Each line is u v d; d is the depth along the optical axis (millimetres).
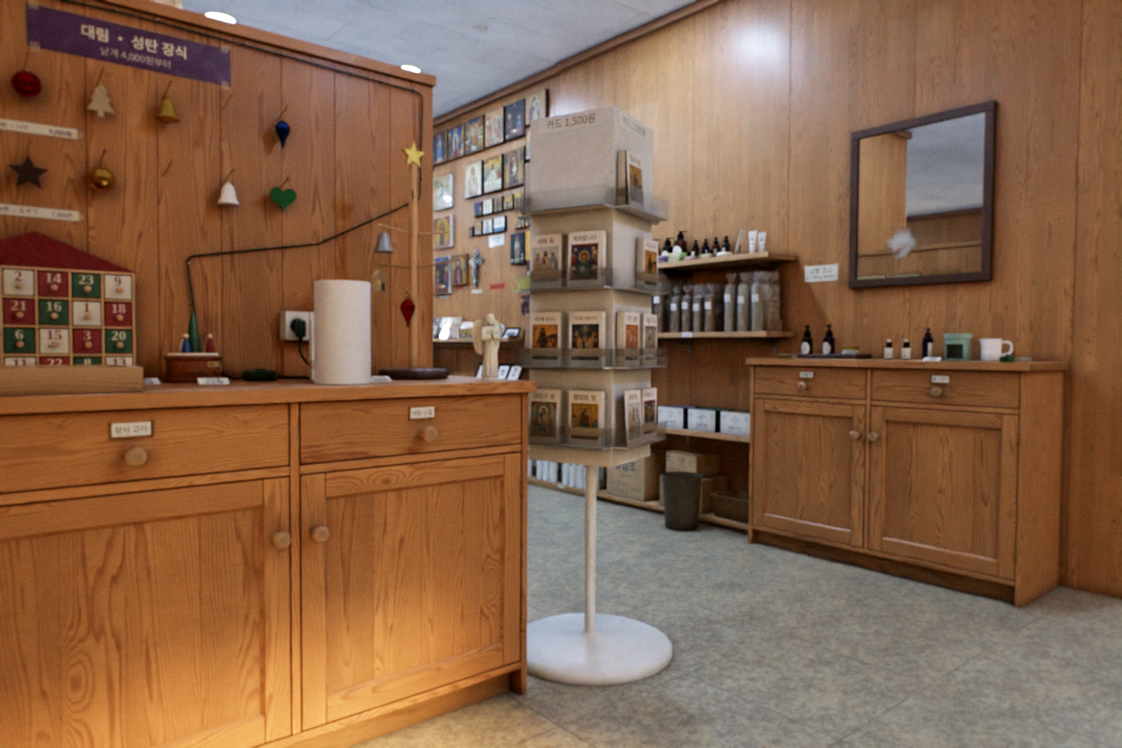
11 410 1223
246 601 1495
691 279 4187
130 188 1768
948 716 1832
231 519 1472
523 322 5392
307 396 1535
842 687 1986
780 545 3375
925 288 3210
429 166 2271
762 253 3546
